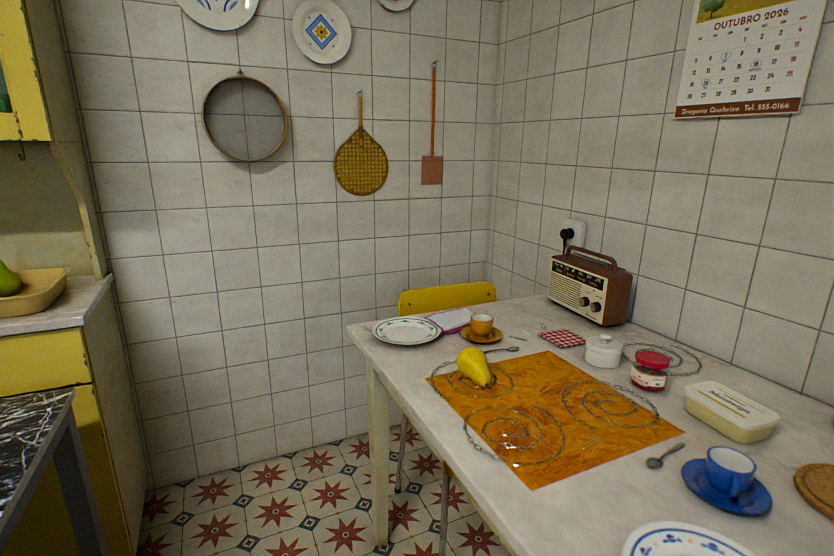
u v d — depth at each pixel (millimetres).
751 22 978
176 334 1583
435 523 1561
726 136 1063
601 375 1030
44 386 1091
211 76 1418
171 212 1474
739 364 1095
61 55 1218
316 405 1896
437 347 1163
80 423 1147
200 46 1385
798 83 913
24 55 997
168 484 1718
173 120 1407
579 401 924
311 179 1635
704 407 845
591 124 1422
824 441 807
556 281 1453
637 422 855
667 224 1226
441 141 1810
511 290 1912
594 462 746
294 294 1725
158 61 1351
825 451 780
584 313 1346
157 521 1556
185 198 1480
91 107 1313
